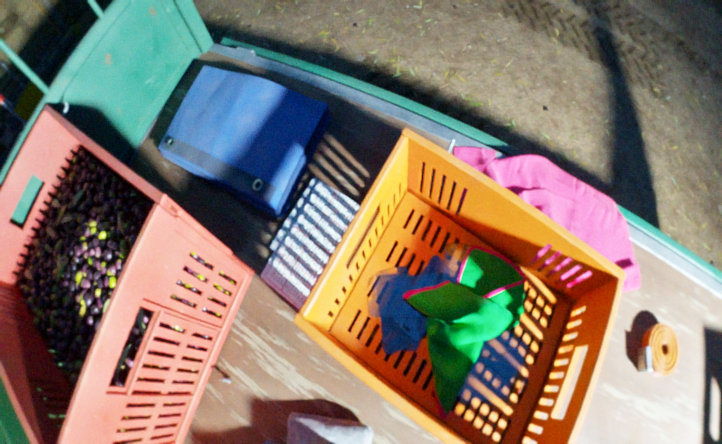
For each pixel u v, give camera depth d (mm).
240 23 1885
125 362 405
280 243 634
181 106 759
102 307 448
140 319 420
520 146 1343
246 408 537
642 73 1416
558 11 1629
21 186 473
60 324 436
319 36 1726
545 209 581
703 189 1137
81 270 476
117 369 398
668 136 1263
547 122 1370
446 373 489
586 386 339
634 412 436
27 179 483
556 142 1330
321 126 707
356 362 390
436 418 467
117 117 703
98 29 566
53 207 540
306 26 1775
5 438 260
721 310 454
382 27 1694
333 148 703
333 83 768
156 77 777
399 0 1766
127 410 371
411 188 612
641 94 1369
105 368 314
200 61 879
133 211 505
